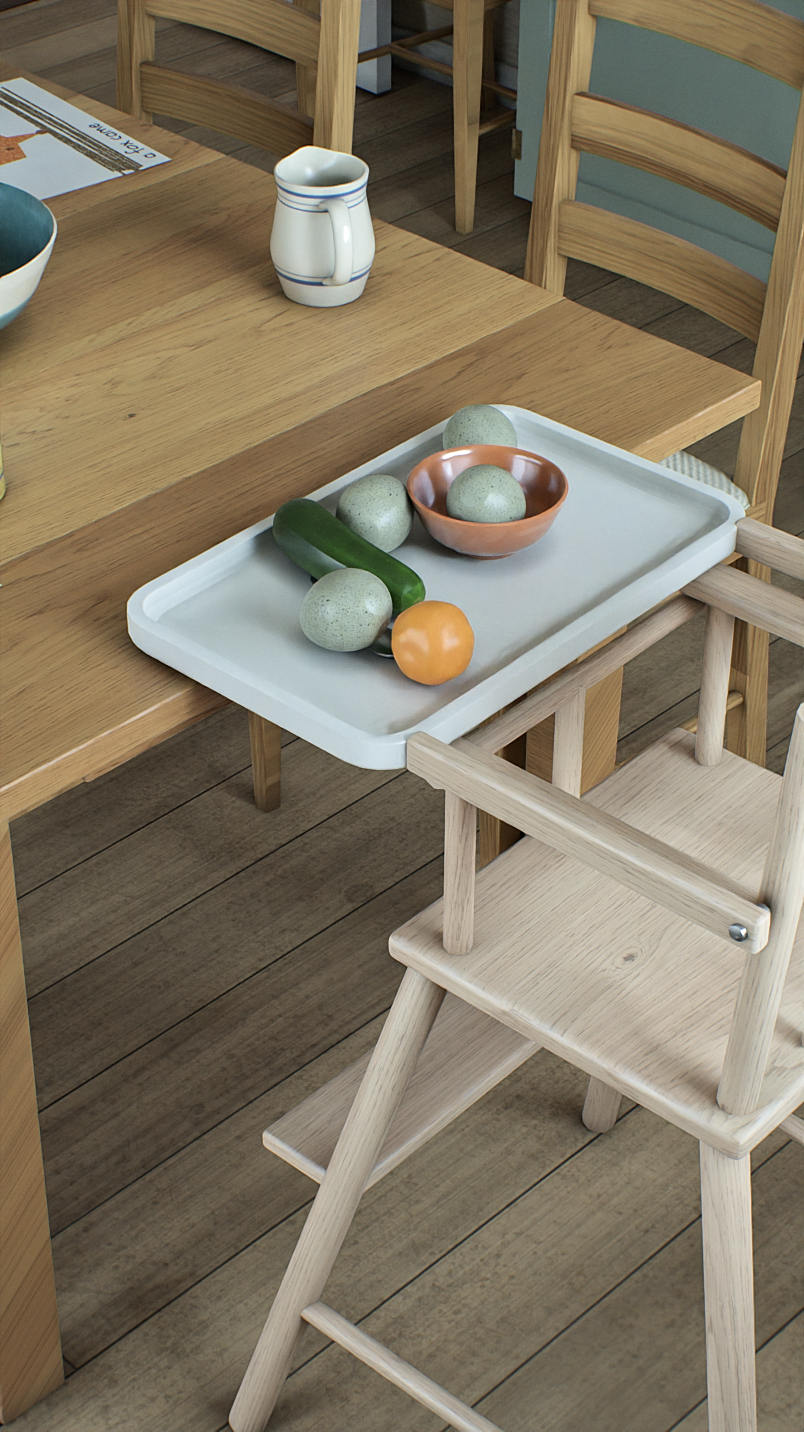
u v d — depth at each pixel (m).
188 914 2.719
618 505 1.950
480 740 1.748
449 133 4.532
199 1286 2.284
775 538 1.870
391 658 1.765
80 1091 2.493
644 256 2.644
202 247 2.370
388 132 4.535
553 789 1.665
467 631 1.722
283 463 2.030
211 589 1.847
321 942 2.681
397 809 2.874
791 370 2.527
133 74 3.024
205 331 2.225
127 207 2.445
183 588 1.838
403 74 4.771
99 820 2.856
